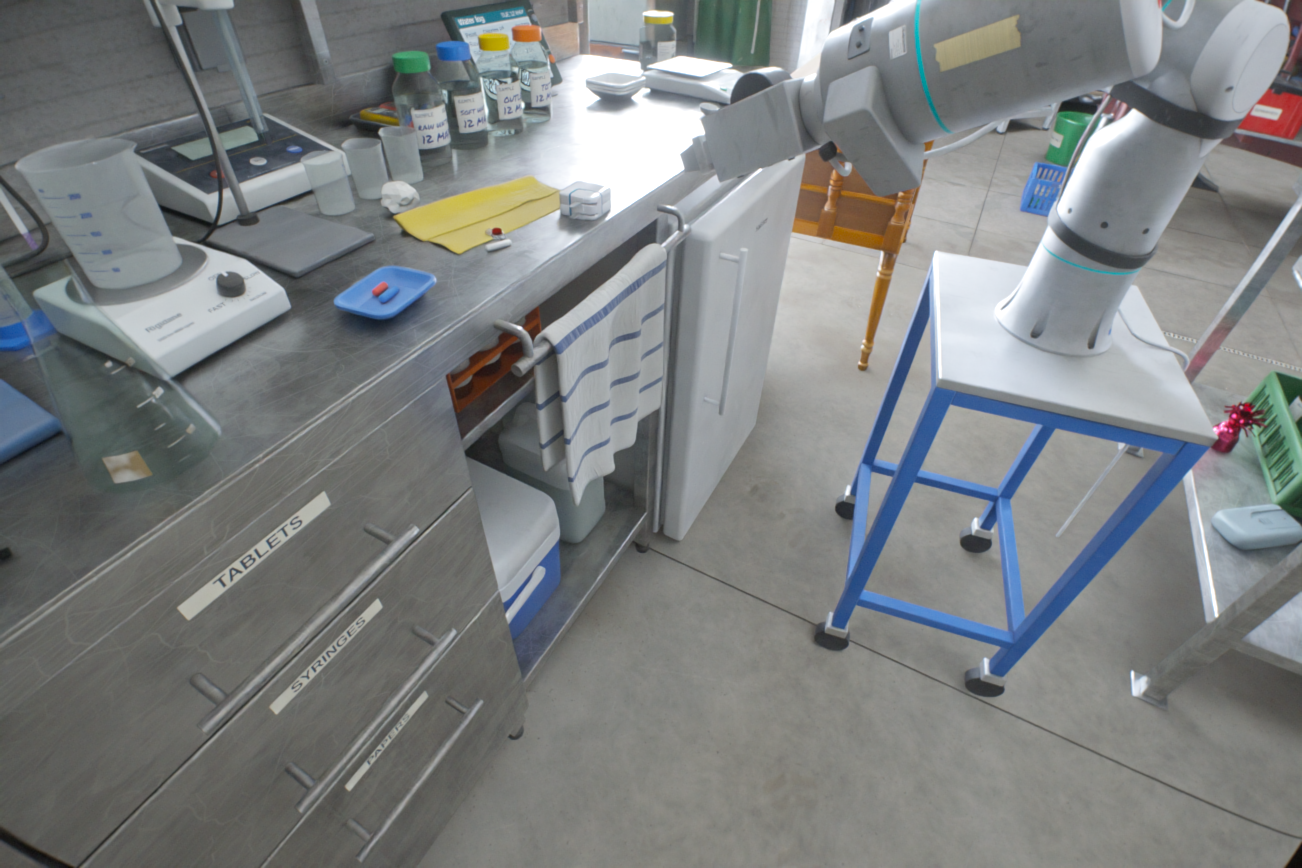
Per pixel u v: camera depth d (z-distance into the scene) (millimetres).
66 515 359
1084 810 1034
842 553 1443
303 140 762
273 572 453
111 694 371
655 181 787
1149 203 698
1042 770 1084
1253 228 2998
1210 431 715
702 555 1432
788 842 997
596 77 1093
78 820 376
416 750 737
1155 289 2470
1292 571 904
